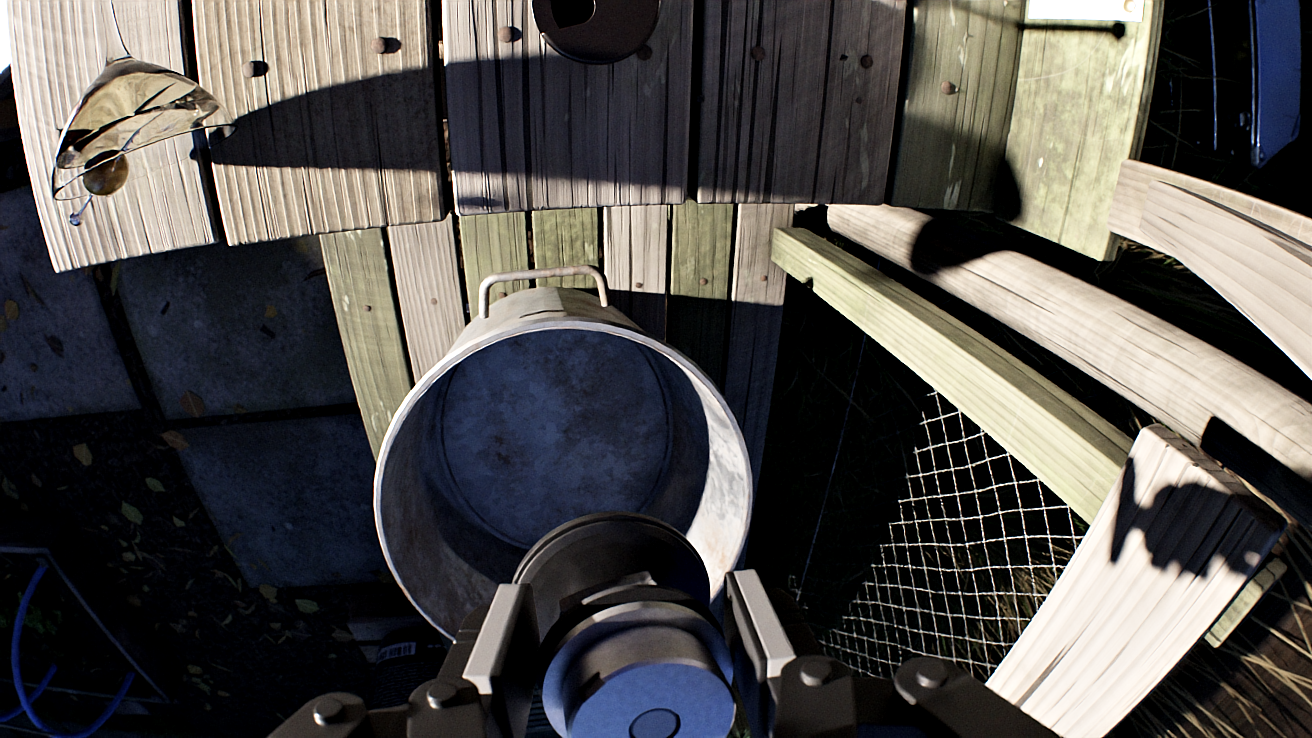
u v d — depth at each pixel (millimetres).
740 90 282
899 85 306
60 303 861
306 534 1316
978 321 1440
